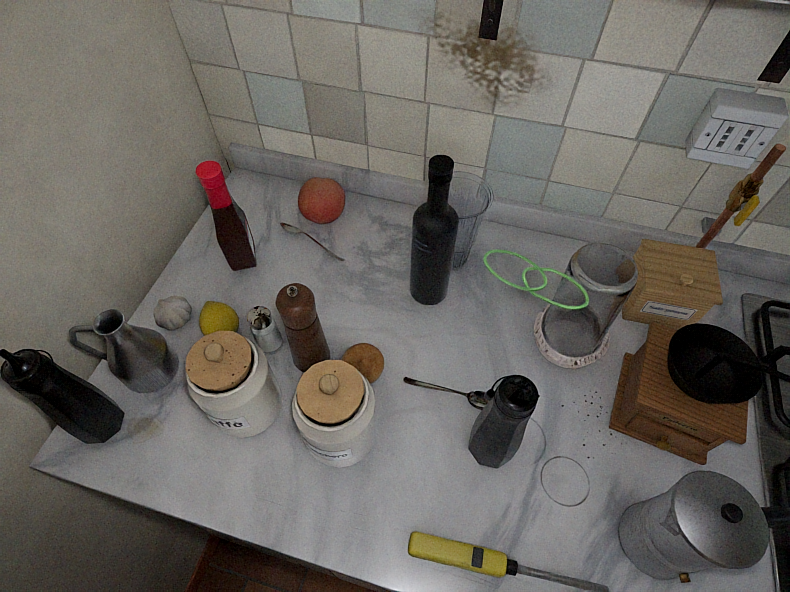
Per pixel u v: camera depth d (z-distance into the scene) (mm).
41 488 729
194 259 848
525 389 504
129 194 761
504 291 810
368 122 814
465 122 761
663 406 597
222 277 826
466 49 669
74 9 599
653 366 627
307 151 906
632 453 663
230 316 732
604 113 686
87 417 619
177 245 909
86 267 712
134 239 795
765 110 591
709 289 698
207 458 660
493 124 753
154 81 756
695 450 639
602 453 663
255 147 934
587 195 807
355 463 651
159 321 750
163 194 838
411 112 775
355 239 872
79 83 630
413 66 711
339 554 596
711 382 612
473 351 749
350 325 774
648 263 724
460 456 661
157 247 855
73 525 815
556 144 747
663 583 579
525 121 732
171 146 829
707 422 586
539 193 831
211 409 588
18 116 563
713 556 460
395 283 819
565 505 626
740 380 593
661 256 732
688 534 470
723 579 581
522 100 706
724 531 467
